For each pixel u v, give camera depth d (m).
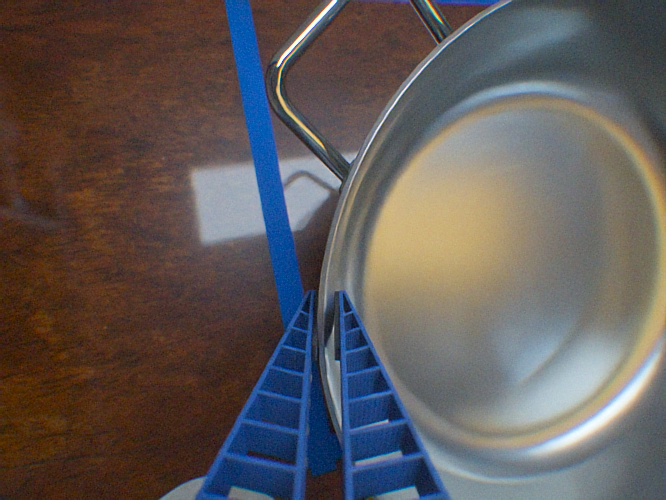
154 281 0.235
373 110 0.281
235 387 0.241
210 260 0.244
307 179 0.264
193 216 0.244
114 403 0.224
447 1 0.306
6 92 0.224
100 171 0.233
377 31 0.288
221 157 0.252
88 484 0.216
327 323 0.129
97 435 0.220
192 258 0.242
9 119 0.224
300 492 0.078
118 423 0.223
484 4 0.315
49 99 0.230
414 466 0.087
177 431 0.231
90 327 0.224
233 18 0.262
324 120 0.271
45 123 0.228
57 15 0.235
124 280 0.231
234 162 0.254
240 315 0.246
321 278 0.124
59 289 0.222
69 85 0.233
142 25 0.247
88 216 0.230
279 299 0.252
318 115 0.271
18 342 0.215
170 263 0.238
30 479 0.210
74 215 0.228
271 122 0.262
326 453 0.250
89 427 0.219
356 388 0.112
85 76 0.236
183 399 0.233
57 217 0.225
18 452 0.209
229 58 0.259
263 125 0.260
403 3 0.296
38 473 0.211
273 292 0.252
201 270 0.242
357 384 0.111
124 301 0.230
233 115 0.256
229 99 0.257
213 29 0.258
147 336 0.231
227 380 0.240
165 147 0.244
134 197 0.237
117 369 0.226
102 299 0.227
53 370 0.218
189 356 0.236
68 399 0.218
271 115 0.262
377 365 0.113
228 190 0.251
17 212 0.220
